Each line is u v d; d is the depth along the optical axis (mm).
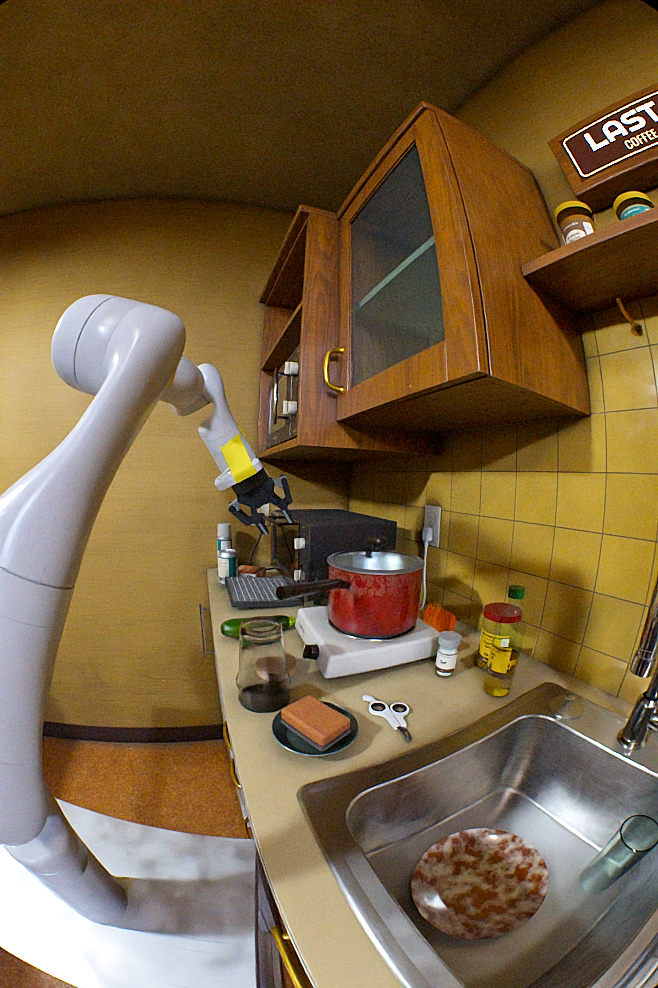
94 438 190
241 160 879
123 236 995
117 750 1054
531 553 604
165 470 1178
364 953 83
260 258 1234
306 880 168
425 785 324
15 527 151
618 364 398
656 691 244
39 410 964
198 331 1177
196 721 1258
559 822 267
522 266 382
